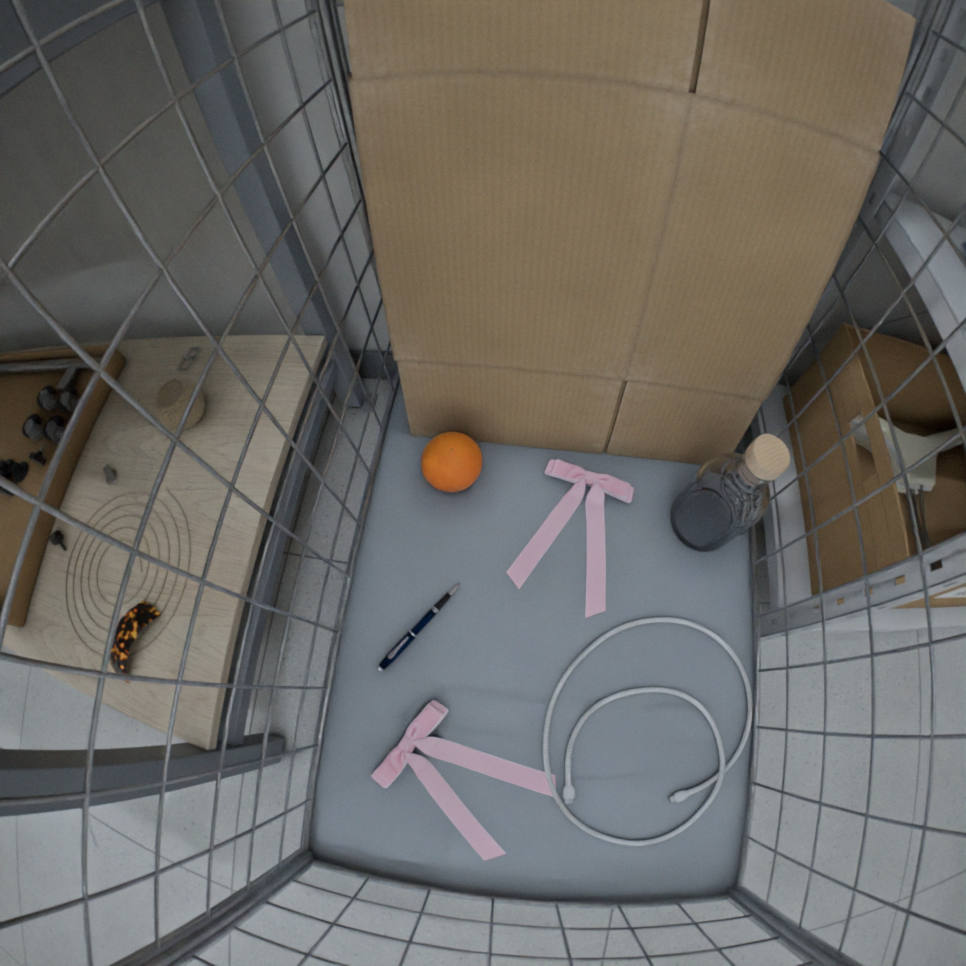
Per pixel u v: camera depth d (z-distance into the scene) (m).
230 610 0.487
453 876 0.419
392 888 0.516
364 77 0.290
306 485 0.798
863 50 0.193
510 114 0.311
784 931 0.262
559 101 0.297
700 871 0.406
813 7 0.181
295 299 0.595
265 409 0.340
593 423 0.595
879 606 0.365
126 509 0.545
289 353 0.648
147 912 0.448
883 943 0.373
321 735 0.483
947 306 0.280
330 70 0.313
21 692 0.605
